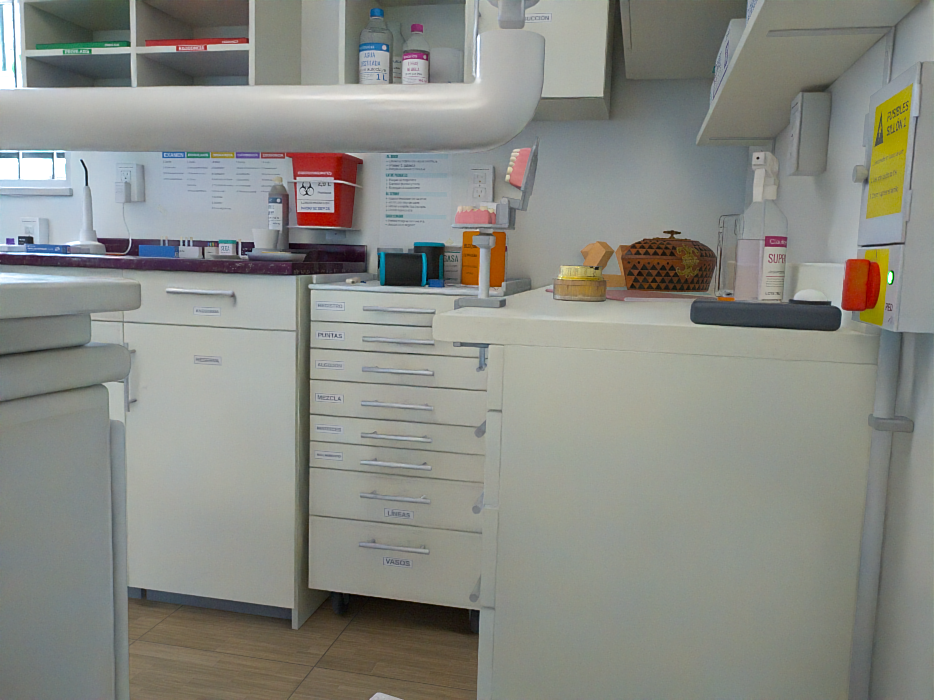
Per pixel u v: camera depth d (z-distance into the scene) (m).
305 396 1.895
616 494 0.848
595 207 2.128
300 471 1.891
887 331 0.727
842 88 1.070
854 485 0.793
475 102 0.573
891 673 0.752
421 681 1.709
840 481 0.796
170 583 1.971
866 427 0.785
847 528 0.799
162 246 2.249
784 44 0.932
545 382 0.852
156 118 0.622
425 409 1.773
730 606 0.833
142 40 2.095
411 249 2.146
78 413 0.683
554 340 0.846
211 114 0.612
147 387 1.927
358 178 2.267
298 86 0.611
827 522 0.803
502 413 0.866
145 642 1.842
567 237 2.153
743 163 2.034
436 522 1.835
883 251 0.665
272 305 1.830
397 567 1.869
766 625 0.827
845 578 0.805
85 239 2.305
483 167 2.140
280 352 1.838
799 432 0.800
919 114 0.606
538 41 0.571
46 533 0.660
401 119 0.585
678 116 2.057
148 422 1.936
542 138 2.140
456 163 2.199
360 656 1.807
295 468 1.865
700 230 2.074
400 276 1.840
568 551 0.866
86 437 0.693
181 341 1.893
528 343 0.852
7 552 0.626
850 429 0.789
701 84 2.036
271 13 2.075
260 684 1.678
